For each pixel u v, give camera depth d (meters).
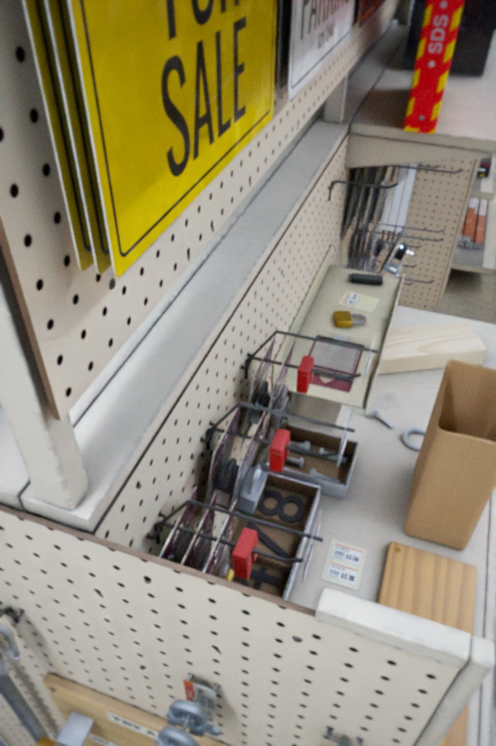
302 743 0.537
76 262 0.328
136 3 0.255
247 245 0.713
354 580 0.770
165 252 0.436
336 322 1.024
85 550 0.430
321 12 0.546
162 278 0.441
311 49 0.542
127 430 0.482
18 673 0.718
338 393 0.906
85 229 0.293
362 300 1.095
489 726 0.643
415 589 0.748
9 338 0.318
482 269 2.761
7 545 0.487
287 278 0.854
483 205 3.169
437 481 0.733
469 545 0.813
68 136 0.263
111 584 0.454
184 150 0.334
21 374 0.336
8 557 0.489
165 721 0.625
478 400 0.799
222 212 0.546
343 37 0.658
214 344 0.601
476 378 0.777
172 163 0.324
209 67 0.341
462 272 3.004
